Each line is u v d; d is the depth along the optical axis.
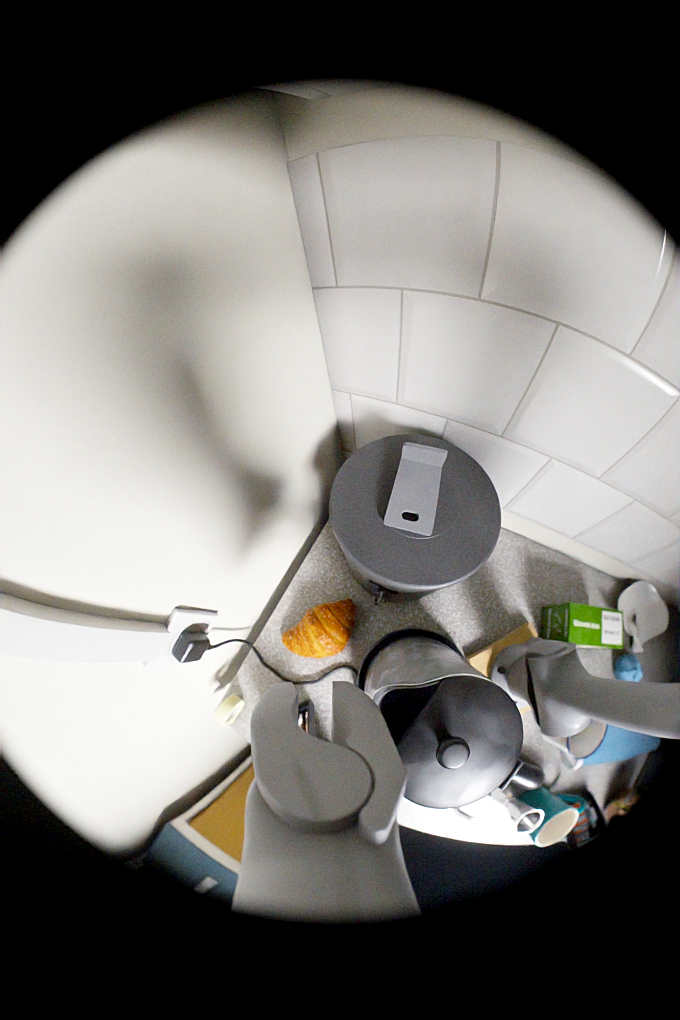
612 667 0.223
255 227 0.118
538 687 0.179
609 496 0.206
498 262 0.112
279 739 0.079
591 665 0.240
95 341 0.079
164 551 0.182
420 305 0.178
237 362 0.180
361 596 0.381
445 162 0.061
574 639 0.224
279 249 0.149
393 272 0.161
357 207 0.117
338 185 0.102
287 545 0.409
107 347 0.087
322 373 0.302
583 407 0.161
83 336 0.072
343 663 0.329
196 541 0.216
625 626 0.225
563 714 0.137
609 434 0.158
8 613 0.053
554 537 0.341
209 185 0.068
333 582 0.399
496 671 0.264
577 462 0.208
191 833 0.193
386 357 0.247
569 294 0.099
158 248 0.078
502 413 0.226
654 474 0.142
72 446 0.091
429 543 0.214
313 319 0.236
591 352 0.120
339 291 0.199
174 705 0.239
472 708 0.122
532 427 0.216
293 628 0.347
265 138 0.057
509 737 0.104
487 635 0.315
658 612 0.216
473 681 0.135
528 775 0.088
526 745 0.206
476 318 0.162
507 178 0.053
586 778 0.125
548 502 0.284
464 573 0.195
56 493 0.088
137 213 0.052
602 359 0.117
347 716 0.111
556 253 0.081
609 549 0.263
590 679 0.129
